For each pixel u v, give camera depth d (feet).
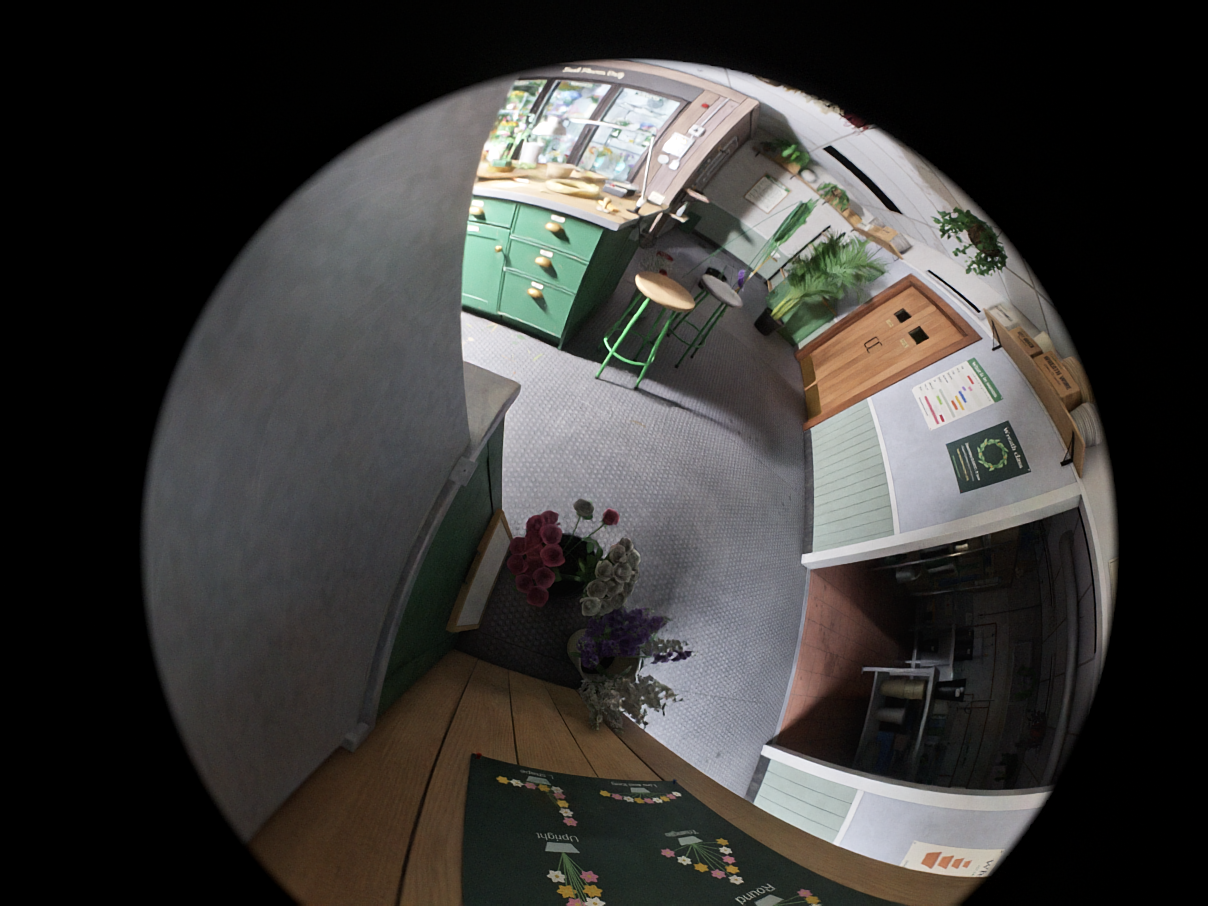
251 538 0.201
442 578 1.727
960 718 6.397
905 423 4.579
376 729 0.890
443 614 2.126
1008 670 4.703
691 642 4.890
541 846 0.667
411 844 0.430
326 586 0.489
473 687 2.292
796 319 8.712
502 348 4.407
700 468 5.726
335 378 0.288
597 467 4.764
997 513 2.229
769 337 9.125
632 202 2.732
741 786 4.785
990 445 2.369
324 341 0.211
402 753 0.849
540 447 4.409
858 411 6.106
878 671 7.024
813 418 7.818
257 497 0.200
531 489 4.235
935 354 3.520
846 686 6.997
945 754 6.100
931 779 5.955
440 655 2.456
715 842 0.884
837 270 5.022
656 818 1.078
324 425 0.320
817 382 8.405
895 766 8.385
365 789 0.493
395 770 0.708
